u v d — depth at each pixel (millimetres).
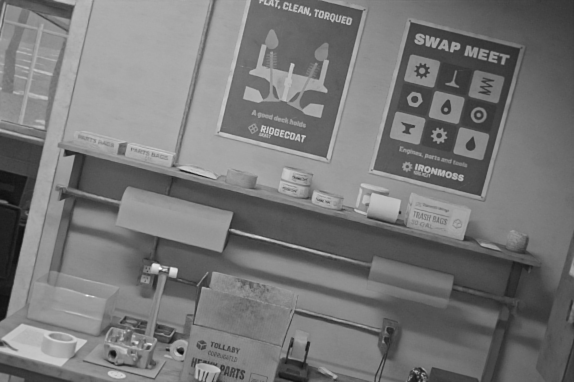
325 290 3900
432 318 3886
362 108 3827
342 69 3815
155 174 3896
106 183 3910
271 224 3888
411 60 3797
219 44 3836
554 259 3839
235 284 3514
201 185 3890
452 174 3828
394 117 3820
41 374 3255
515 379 3890
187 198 3897
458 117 3807
